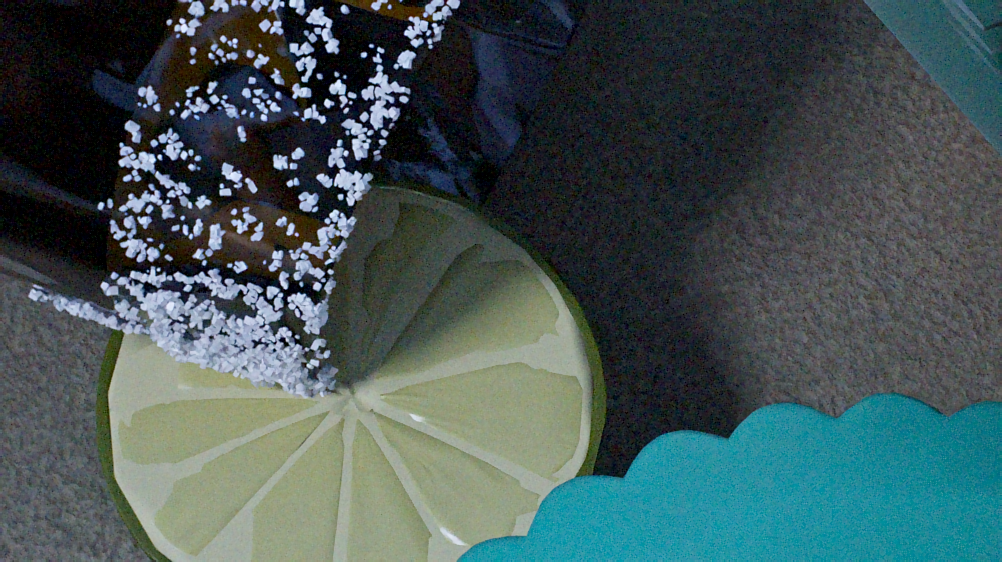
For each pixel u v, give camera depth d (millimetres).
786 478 62
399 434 201
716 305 242
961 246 245
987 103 66
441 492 198
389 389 203
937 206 246
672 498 63
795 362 241
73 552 236
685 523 62
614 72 251
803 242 245
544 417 203
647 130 248
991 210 246
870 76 250
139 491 196
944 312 243
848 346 241
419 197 215
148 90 170
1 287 245
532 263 212
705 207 246
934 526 61
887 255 244
